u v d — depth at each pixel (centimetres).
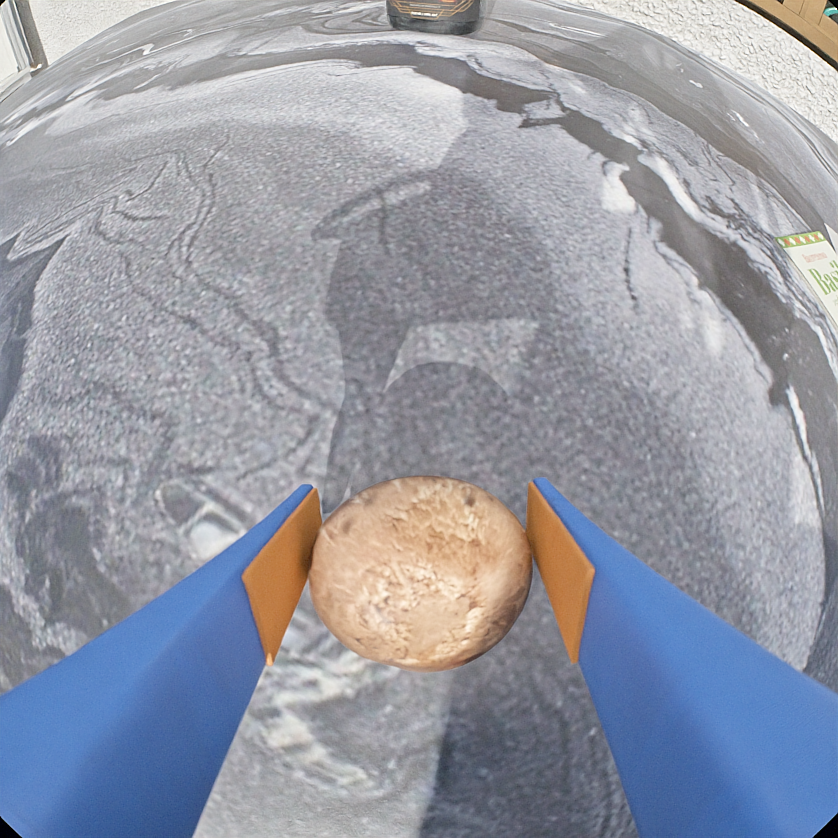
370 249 15.4
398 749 8.8
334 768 8.5
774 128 28.4
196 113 21.2
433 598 7.5
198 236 15.8
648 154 20.1
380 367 13.3
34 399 12.5
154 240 15.8
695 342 14.3
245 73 24.0
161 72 26.5
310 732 8.9
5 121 30.9
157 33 36.8
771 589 10.4
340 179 17.3
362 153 18.3
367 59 24.3
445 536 8.0
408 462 12.1
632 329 14.3
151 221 16.4
